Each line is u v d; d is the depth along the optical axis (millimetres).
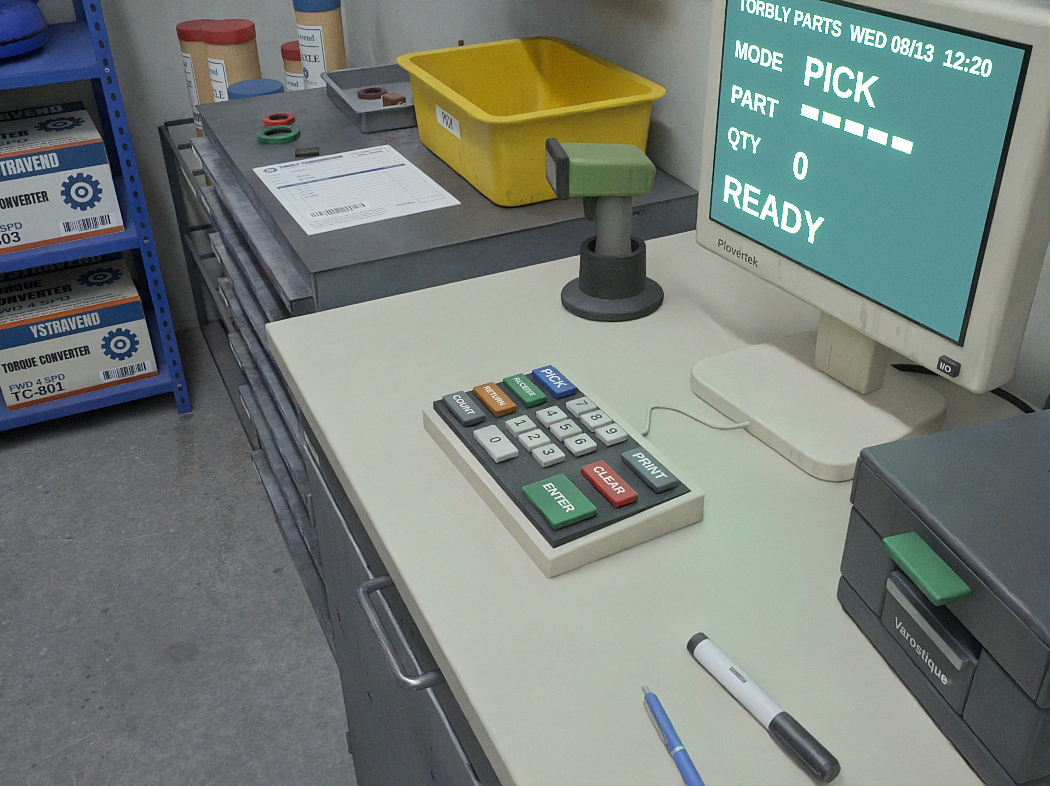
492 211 1419
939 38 767
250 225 1514
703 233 1076
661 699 726
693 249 1351
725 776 671
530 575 835
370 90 1882
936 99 785
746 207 1004
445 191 1480
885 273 878
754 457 964
